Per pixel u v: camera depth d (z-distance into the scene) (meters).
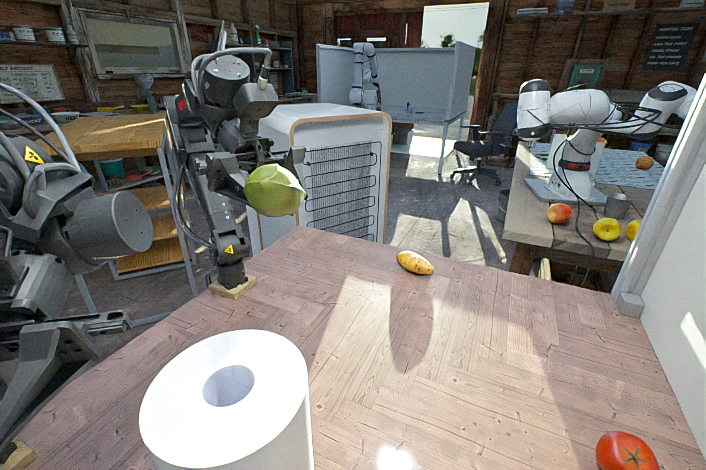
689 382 0.526
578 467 0.453
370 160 1.663
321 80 4.816
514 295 0.795
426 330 0.686
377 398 0.544
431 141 5.356
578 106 1.132
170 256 2.386
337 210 1.660
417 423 0.506
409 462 0.456
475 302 0.770
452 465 0.453
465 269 0.896
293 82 5.731
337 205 1.648
